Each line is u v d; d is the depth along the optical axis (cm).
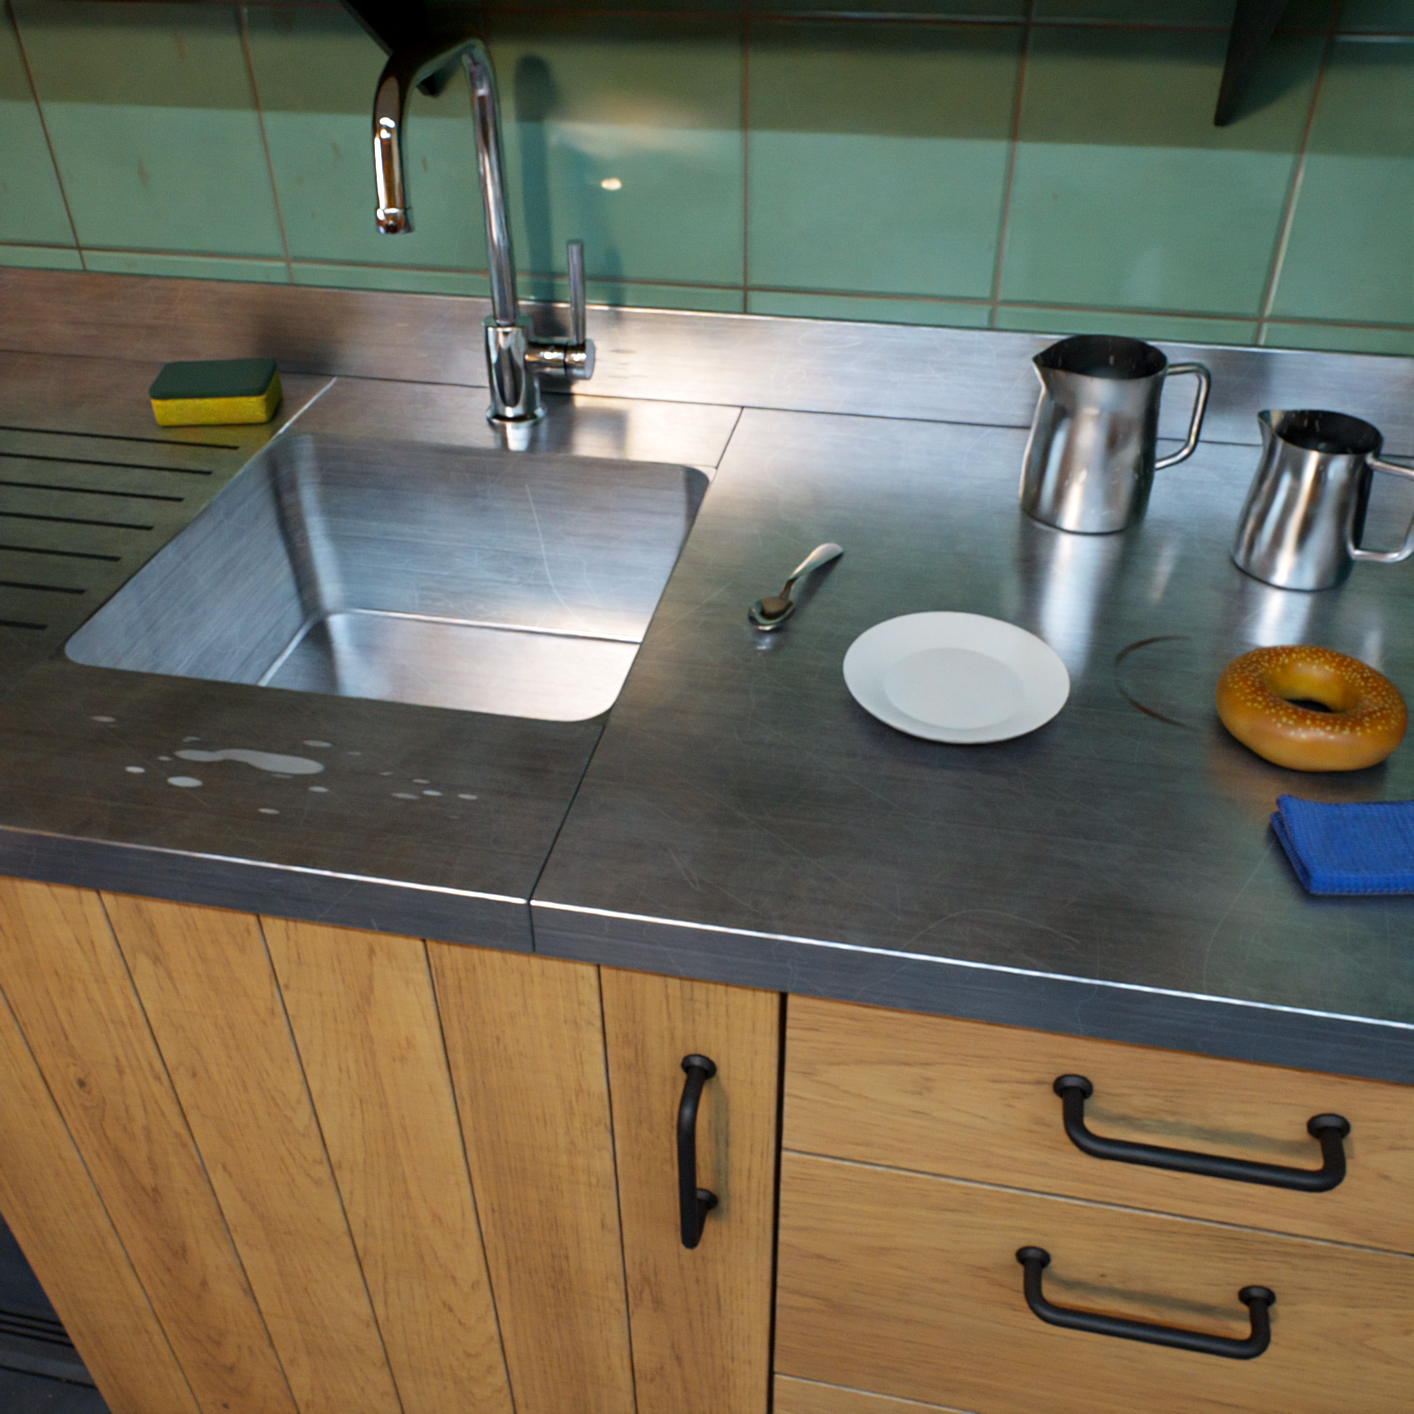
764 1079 77.3
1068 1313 78.6
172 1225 101.5
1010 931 67.3
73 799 76.2
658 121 104.6
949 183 103.0
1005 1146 76.5
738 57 100.8
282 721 81.7
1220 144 97.7
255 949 79.8
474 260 114.3
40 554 98.0
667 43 101.2
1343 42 92.4
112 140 114.5
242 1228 99.6
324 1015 82.2
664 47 101.4
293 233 116.2
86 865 74.8
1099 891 69.4
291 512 116.4
